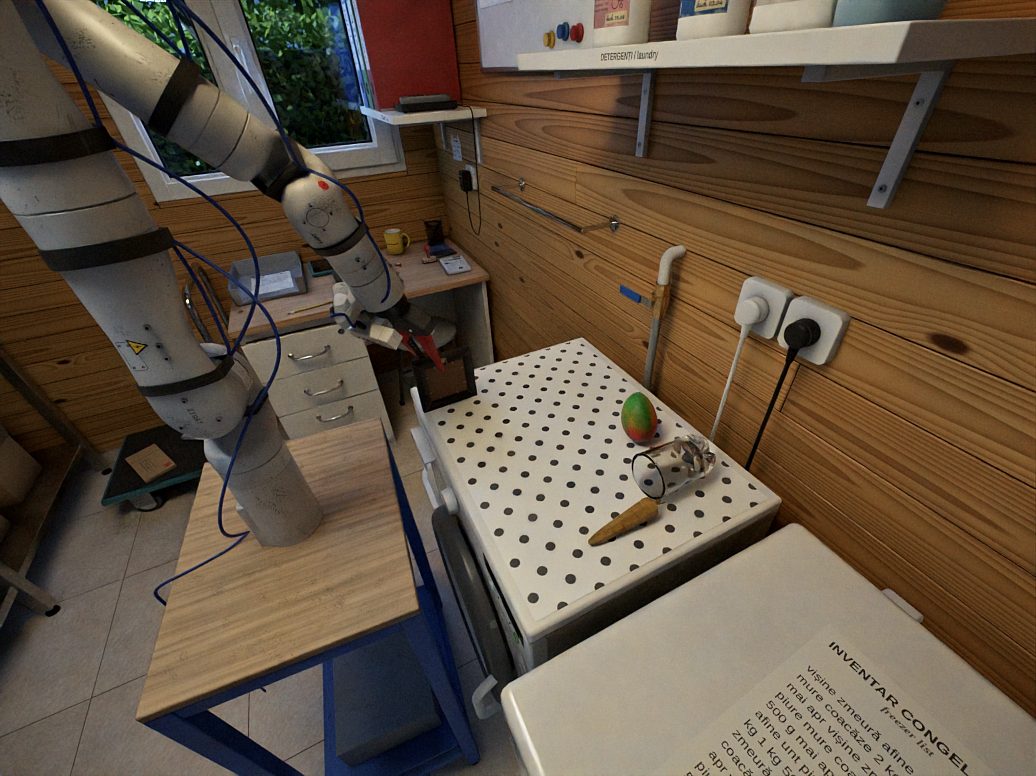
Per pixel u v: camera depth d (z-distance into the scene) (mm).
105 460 1971
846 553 689
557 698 482
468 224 1850
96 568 1599
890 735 444
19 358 1683
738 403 795
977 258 446
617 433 815
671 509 674
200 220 1700
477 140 1466
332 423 1823
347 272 593
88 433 1930
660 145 775
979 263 445
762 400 747
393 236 1921
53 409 1759
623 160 872
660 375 981
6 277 1545
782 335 654
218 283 1840
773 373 708
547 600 568
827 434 655
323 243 540
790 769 426
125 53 380
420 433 964
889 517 609
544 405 890
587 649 520
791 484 744
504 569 607
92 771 1128
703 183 718
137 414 1976
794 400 688
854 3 350
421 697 1011
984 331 458
